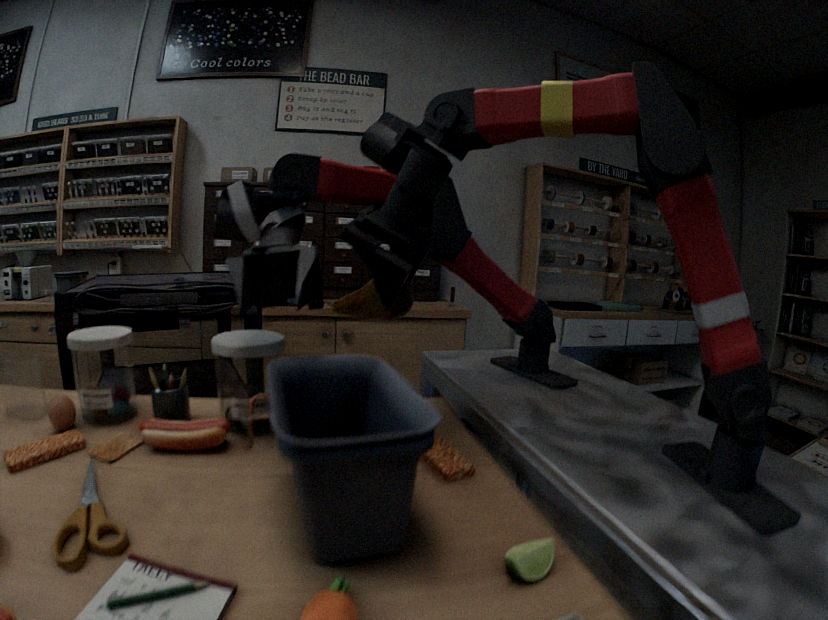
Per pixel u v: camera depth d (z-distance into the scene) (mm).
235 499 380
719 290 318
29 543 231
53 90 1622
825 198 2000
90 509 306
